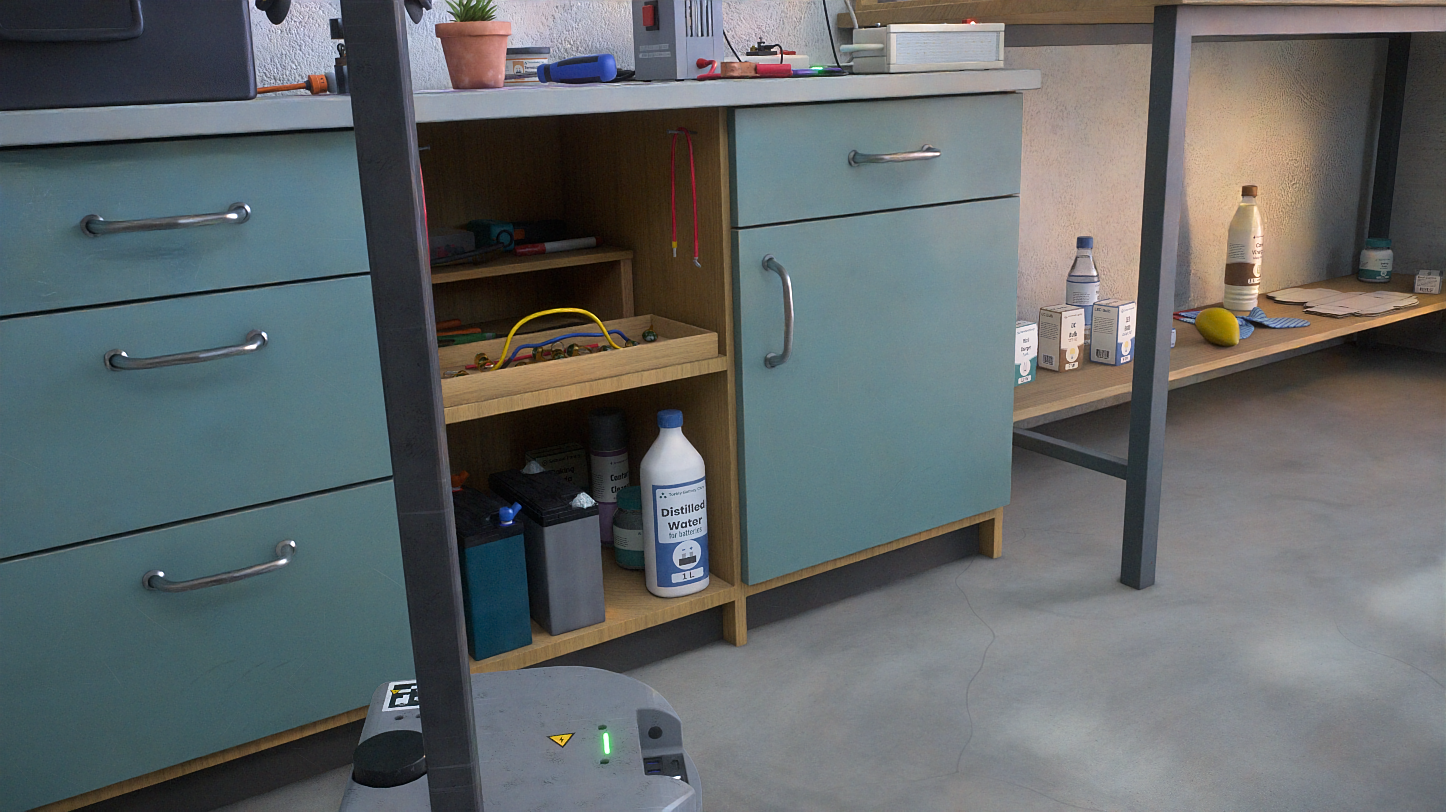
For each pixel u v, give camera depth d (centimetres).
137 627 118.5
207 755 126.9
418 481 87.4
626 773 107.3
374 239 82.5
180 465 117.7
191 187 113.1
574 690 122.1
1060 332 220.3
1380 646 158.9
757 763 137.2
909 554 184.9
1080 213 253.2
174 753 123.1
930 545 187.1
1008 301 178.3
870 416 167.6
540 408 189.6
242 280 117.4
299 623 127.7
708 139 148.7
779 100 144.6
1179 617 169.2
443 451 87.6
